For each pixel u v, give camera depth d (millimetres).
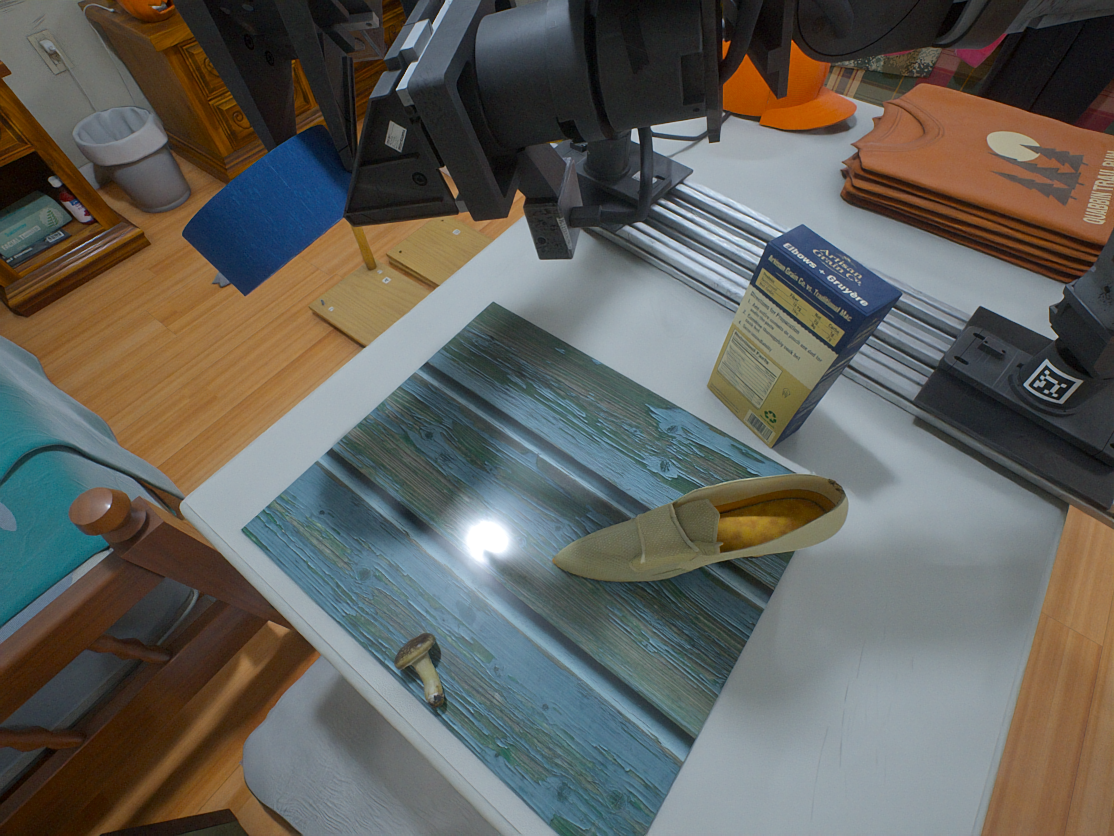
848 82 1728
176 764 1058
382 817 872
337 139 332
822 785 414
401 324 680
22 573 740
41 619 639
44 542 764
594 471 559
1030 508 531
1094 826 978
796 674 456
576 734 433
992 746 426
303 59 299
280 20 311
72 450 925
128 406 1525
